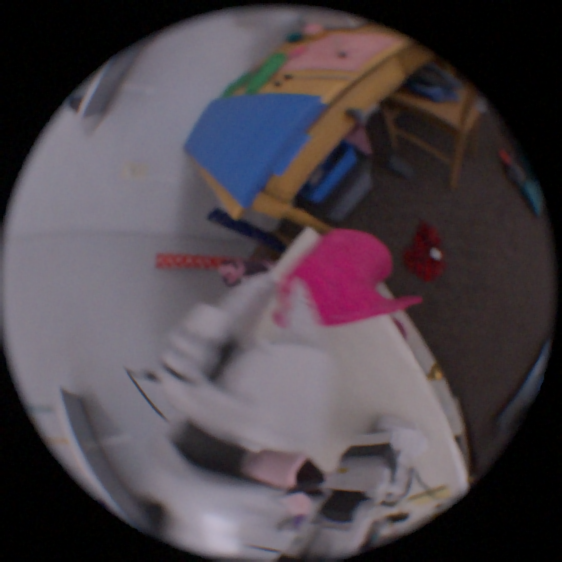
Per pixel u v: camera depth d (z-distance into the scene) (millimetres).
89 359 244
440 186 516
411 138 438
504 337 291
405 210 672
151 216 629
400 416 131
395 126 577
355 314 142
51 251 243
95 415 165
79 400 146
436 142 444
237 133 254
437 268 558
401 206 683
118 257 496
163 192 581
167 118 332
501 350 293
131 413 246
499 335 321
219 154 293
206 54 156
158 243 689
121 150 314
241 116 249
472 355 436
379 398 152
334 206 682
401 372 139
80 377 193
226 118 284
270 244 749
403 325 448
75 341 232
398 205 692
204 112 377
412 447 99
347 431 173
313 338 74
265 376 55
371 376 161
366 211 808
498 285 345
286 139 193
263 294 113
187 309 586
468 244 465
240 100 253
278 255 967
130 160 372
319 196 661
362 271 197
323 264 138
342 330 184
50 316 184
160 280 582
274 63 181
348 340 179
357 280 166
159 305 518
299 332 78
